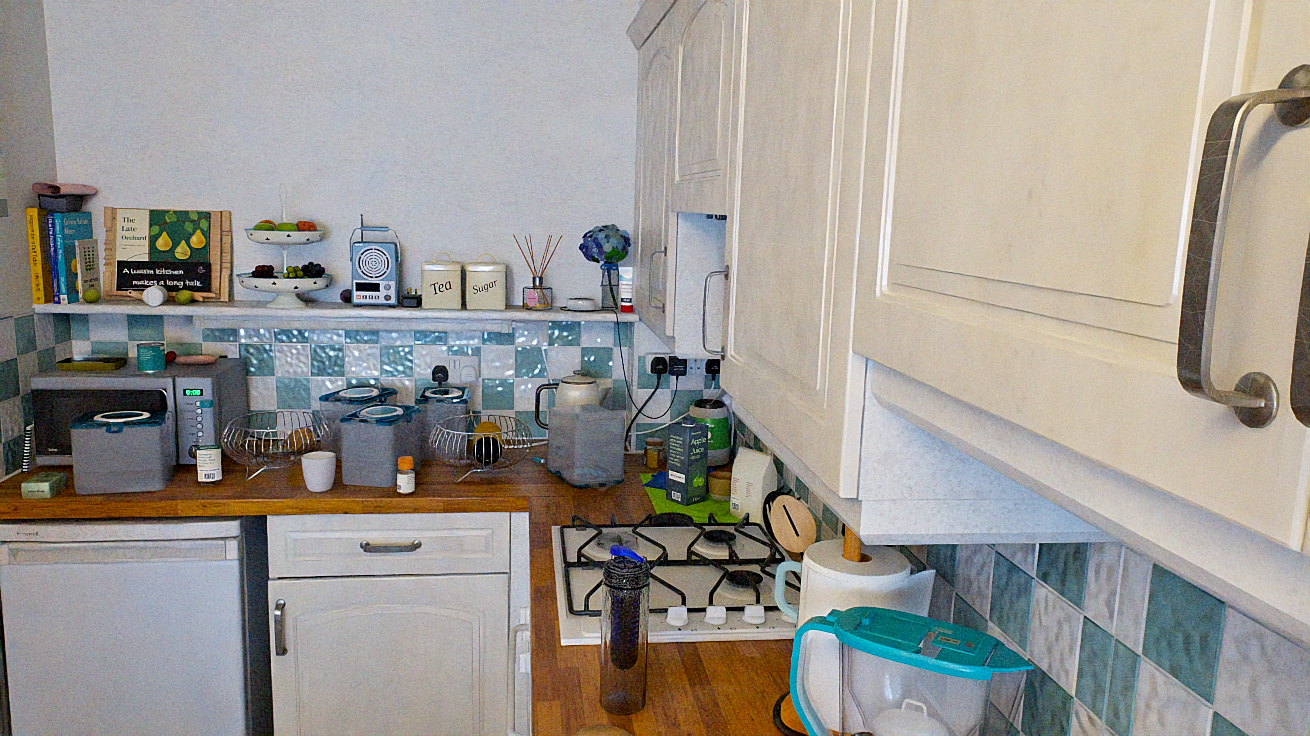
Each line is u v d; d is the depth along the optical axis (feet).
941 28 2.420
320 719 8.131
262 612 8.575
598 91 9.440
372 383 9.629
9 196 8.143
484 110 9.336
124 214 8.958
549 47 9.312
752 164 4.395
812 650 4.341
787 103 3.821
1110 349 1.733
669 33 6.953
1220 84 1.470
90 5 8.756
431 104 9.265
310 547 7.869
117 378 8.239
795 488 7.259
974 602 4.394
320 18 9.012
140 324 9.256
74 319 9.174
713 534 6.833
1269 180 1.358
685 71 6.248
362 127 9.222
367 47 9.106
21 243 8.337
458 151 9.371
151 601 7.795
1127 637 3.295
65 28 8.763
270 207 9.243
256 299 9.372
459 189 9.434
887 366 2.758
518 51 9.282
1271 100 1.274
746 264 4.496
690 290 7.002
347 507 7.784
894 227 2.739
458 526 7.995
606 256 9.231
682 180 6.448
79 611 7.736
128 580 7.743
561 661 5.117
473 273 9.088
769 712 4.665
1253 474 1.382
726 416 9.042
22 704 7.807
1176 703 3.053
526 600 8.188
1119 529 1.830
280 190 9.227
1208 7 1.483
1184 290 1.355
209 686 7.975
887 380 2.958
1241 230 1.409
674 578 6.228
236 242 9.259
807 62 3.557
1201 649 2.943
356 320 9.009
